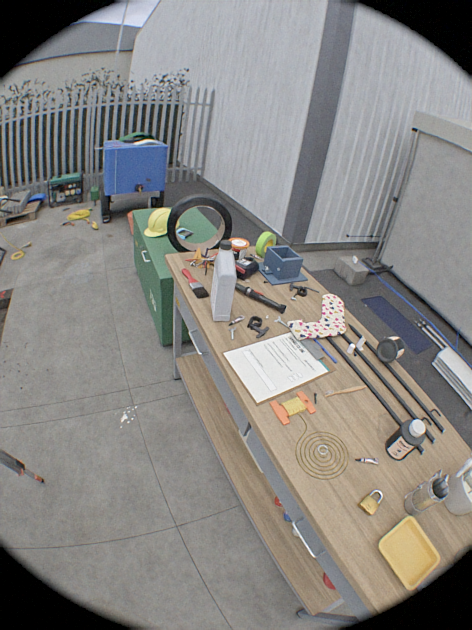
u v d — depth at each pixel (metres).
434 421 0.805
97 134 4.193
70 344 1.976
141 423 1.614
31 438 1.330
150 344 2.128
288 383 0.893
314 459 0.698
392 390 0.902
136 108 5.774
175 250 1.980
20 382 1.605
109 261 2.940
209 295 1.198
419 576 0.384
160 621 0.713
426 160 2.668
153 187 3.532
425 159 2.676
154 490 1.303
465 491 0.493
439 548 0.449
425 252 3.063
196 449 1.547
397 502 0.589
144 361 1.993
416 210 3.040
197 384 1.652
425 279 3.138
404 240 3.331
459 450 0.716
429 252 3.008
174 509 1.239
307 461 0.691
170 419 1.675
